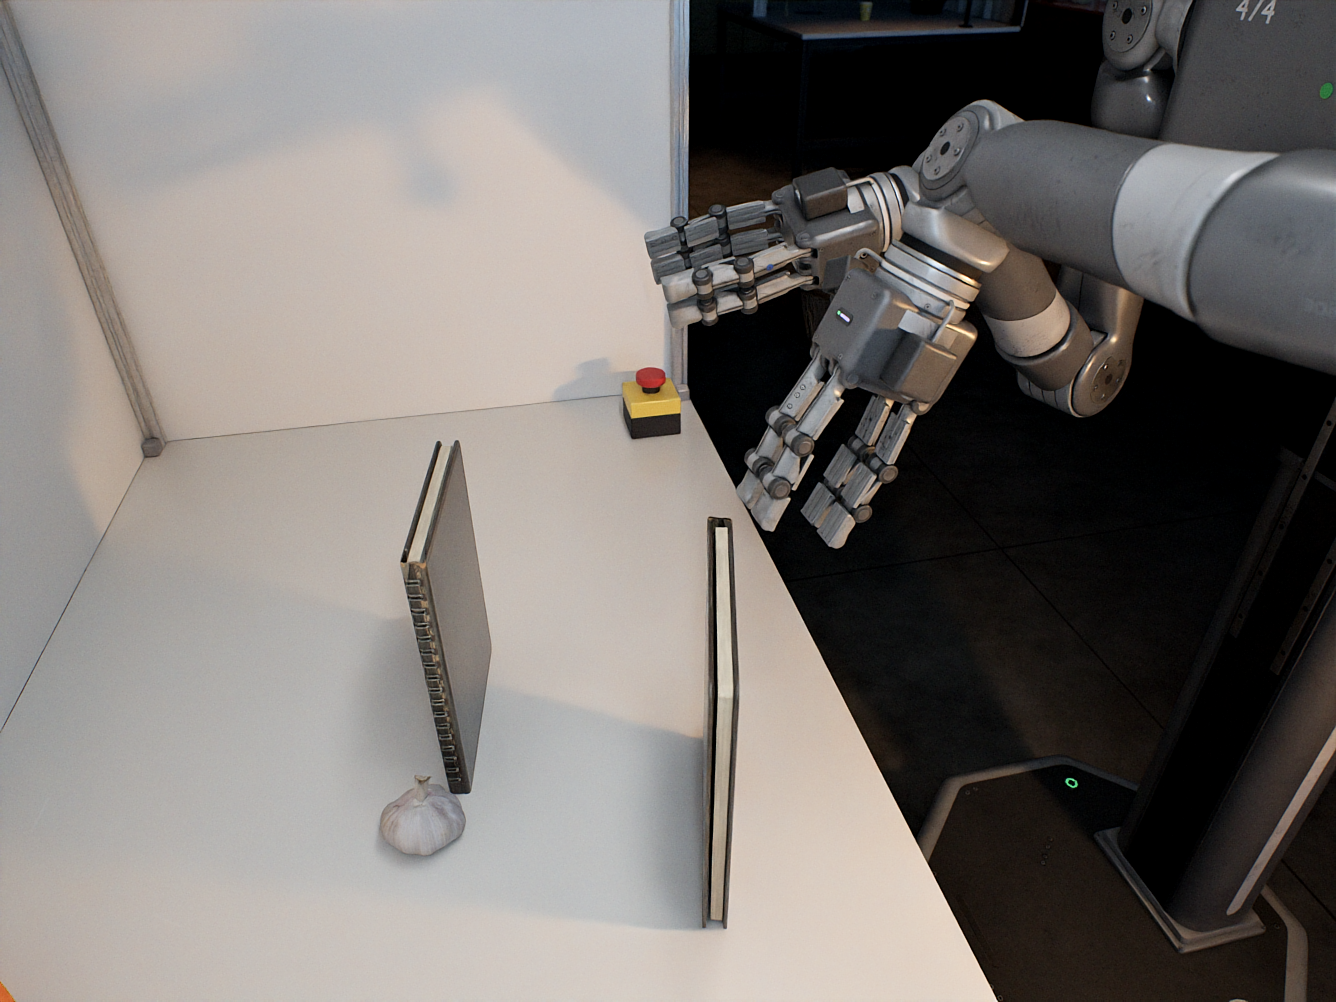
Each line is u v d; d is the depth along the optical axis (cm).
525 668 85.2
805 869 67.3
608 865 67.7
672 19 105.0
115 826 70.9
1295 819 103.7
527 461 116.7
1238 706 100.7
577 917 64.3
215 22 97.2
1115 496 248.7
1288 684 93.8
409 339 120.9
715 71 869.6
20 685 83.0
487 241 116.0
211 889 66.3
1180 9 73.2
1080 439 275.0
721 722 51.9
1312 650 90.5
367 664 85.8
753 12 558.5
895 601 212.2
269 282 113.1
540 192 114.0
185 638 89.0
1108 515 241.1
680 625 90.1
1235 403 293.8
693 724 79.3
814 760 75.9
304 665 85.7
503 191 113.0
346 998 59.6
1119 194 40.8
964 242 54.7
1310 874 152.3
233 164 105.0
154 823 71.1
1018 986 111.2
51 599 90.3
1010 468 261.3
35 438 91.1
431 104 105.9
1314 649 90.3
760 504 61.5
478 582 80.9
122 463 111.0
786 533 235.2
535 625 90.2
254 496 110.2
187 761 76.2
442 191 111.5
